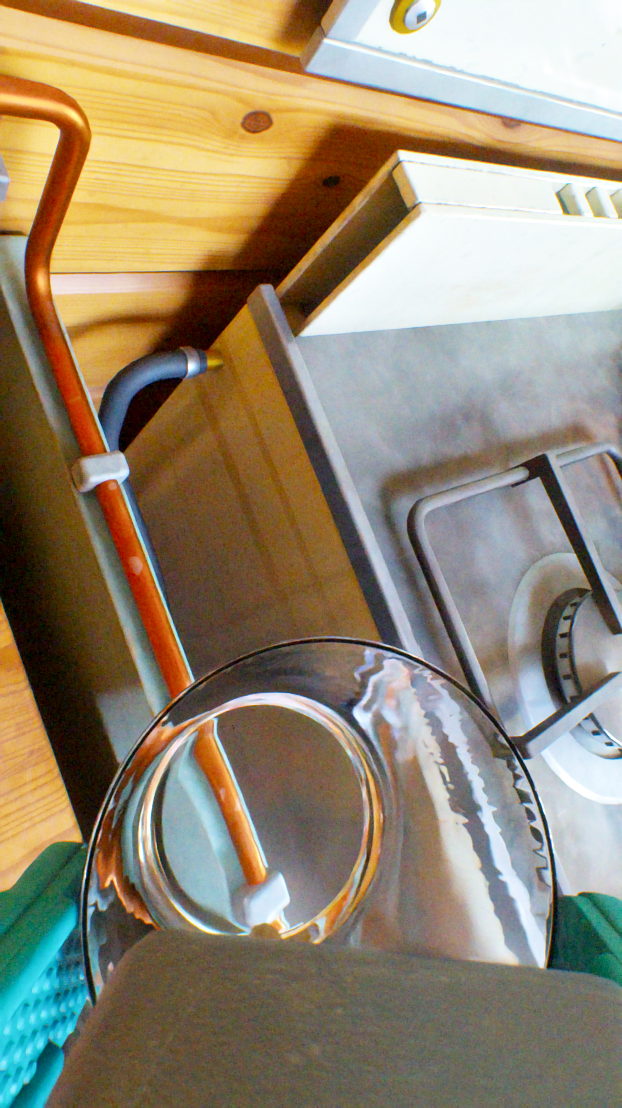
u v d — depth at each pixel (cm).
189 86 25.7
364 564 34.1
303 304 38.9
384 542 34.9
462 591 36.9
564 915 12.0
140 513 43.5
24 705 28.9
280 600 41.1
